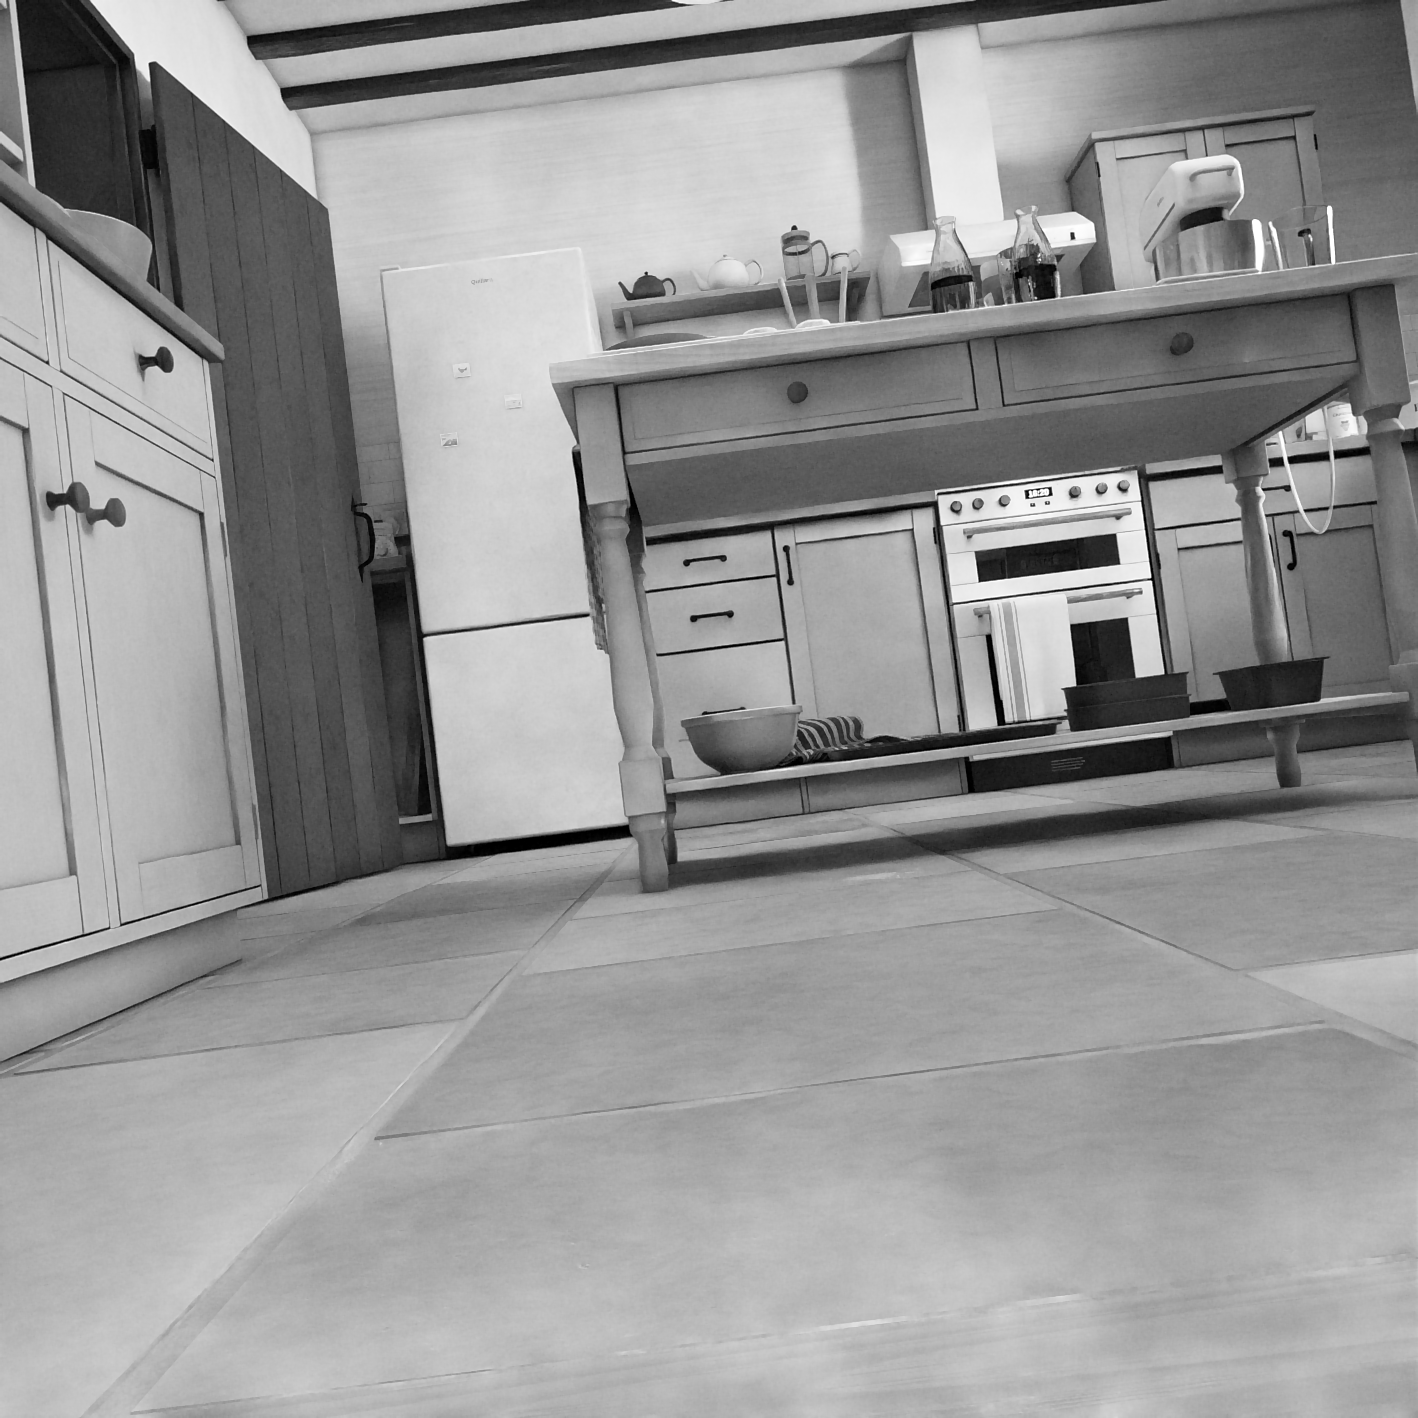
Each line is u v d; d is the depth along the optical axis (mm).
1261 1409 400
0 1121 1050
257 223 3607
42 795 1412
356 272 4830
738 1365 471
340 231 4836
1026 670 4094
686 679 4172
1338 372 2279
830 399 2284
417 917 2342
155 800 1693
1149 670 4164
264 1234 693
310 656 3585
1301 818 2148
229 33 4011
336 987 1580
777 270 4816
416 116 4814
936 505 4224
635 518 2849
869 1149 702
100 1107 1055
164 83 3213
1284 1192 572
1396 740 4216
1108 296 2241
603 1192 687
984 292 2577
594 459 2271
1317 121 4816
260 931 2449
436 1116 891
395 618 4772
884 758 2253
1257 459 2841
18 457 1451
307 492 3697
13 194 1461
